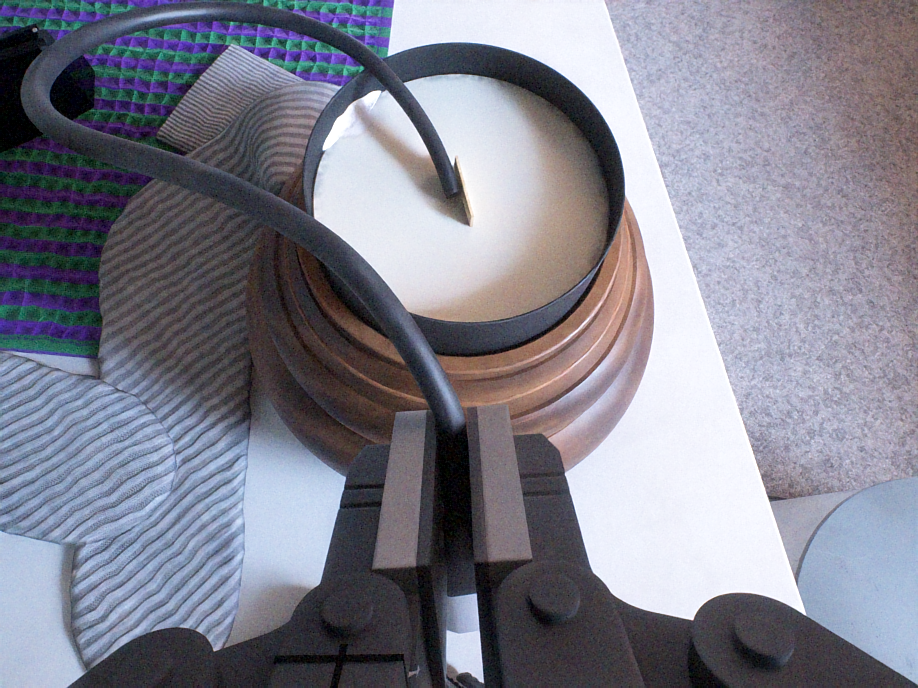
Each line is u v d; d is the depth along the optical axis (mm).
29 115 112
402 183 174
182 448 256
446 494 97
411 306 163
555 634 60
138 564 243
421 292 165
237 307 272
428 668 76
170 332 268
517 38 327
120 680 57
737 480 262
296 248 184
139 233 281
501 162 177
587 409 202
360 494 89
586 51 325
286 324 193
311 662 59
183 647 62
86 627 235
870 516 523
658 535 255
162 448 252
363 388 185
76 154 296
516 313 164
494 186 175
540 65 174
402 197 173
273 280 197
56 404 256
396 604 64
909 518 523
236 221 284
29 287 276
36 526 242
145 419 255
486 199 174
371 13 326
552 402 190
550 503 84
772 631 57
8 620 239
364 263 91
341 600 64
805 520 563
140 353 265
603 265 181
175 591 240
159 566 243
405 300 164
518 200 174
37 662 235
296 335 192
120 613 237
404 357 92
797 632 58
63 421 254
